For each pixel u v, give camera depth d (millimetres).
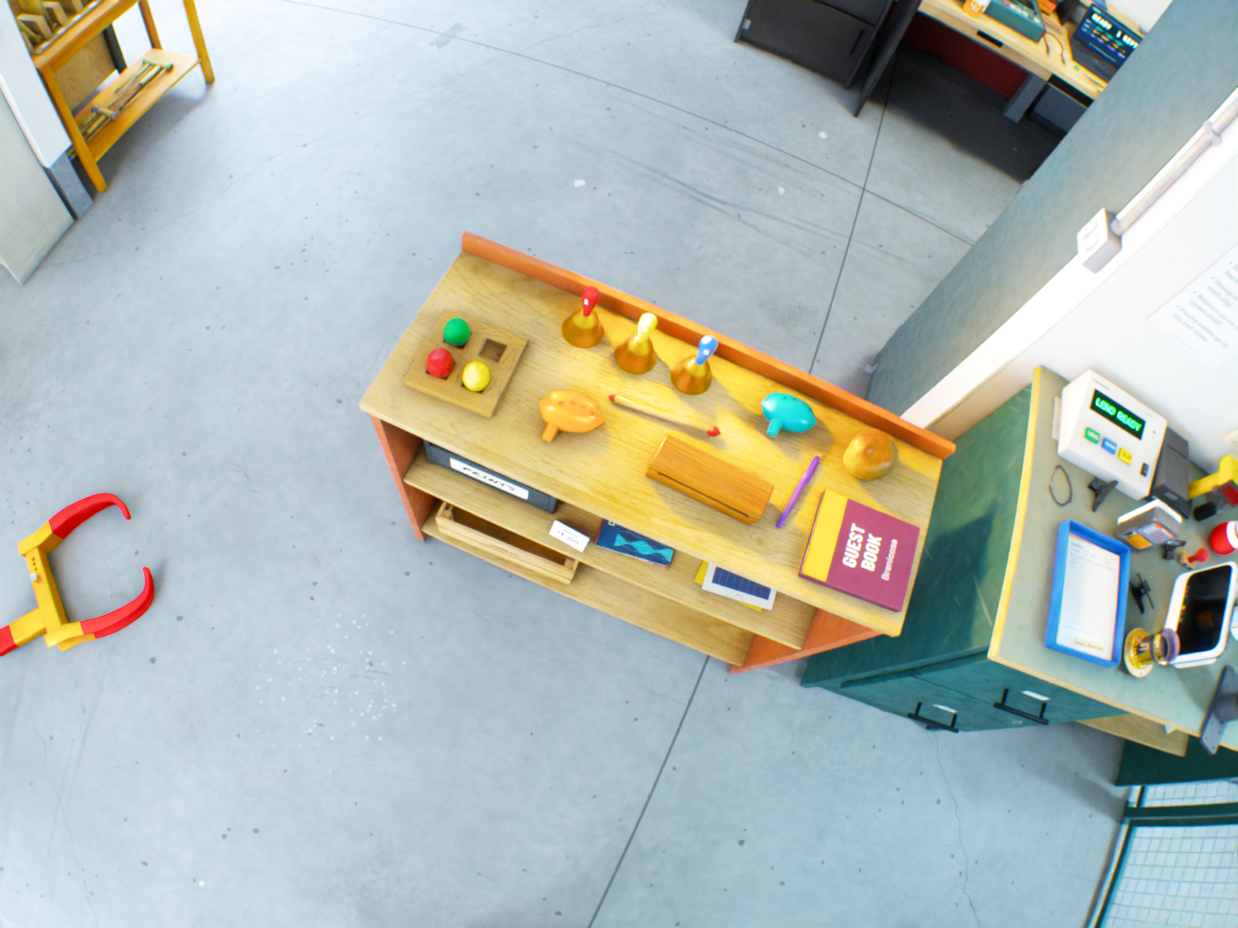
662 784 1709
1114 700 1028
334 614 1746
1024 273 1372
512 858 1576
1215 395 1095
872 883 1657
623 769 1711
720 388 1181
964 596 1243
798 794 1742
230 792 1507
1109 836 1772
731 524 1092
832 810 1734
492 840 1587
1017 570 1095
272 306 2055
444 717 1694
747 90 2782
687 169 2523
